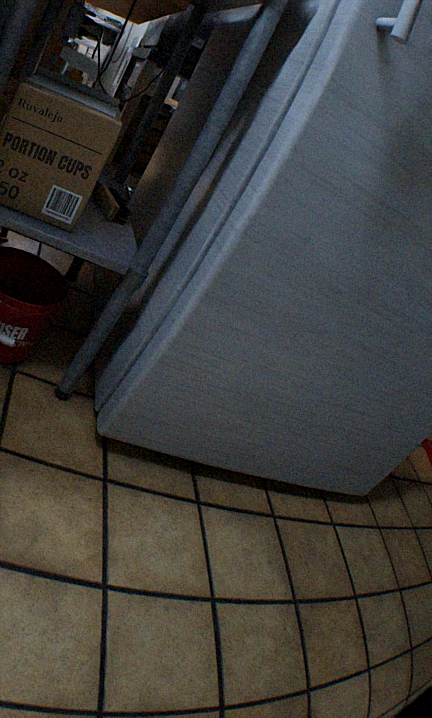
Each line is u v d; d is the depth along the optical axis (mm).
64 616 475
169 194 659
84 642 446
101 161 678
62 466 709
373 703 289
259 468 754
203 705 372
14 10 558
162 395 686
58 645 435
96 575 545
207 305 604
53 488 662
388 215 511
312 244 545
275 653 458
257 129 586
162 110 1848
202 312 610
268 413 686
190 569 591
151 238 684
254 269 571
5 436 723
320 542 697
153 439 735
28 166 695
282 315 598
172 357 650
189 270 656
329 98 460
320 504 799
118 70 4806
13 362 884
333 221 527
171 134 1019
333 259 550
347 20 419
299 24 539
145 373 671
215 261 582
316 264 557
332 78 449
